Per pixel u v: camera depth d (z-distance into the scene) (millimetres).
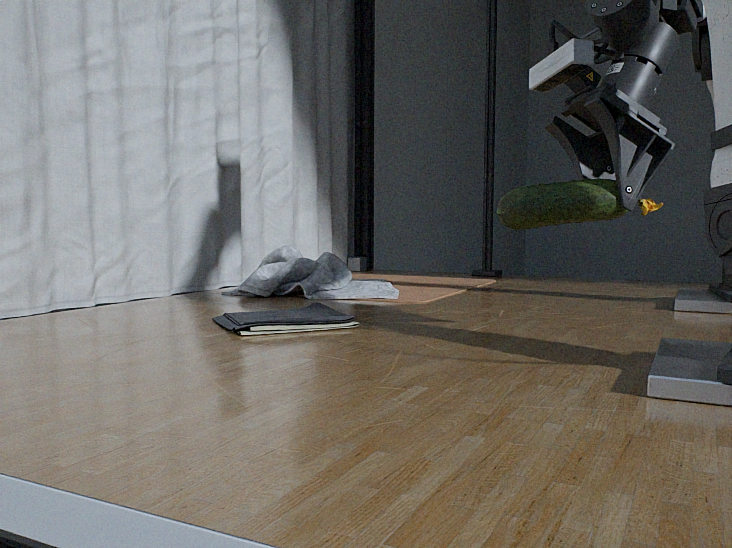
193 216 1258
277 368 615
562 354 682
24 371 600
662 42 723
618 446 406
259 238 1436
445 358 661
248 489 340
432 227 2413
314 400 507
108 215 1078
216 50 1292
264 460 381
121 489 340
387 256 2087
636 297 1183
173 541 308
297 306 1049
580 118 766
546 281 1483
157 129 1148
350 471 365
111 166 1074
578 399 512
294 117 1559
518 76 3361
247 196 1403
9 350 695
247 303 1085
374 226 1998
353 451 396
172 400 506
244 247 1409
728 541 286
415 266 2288
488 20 1587
